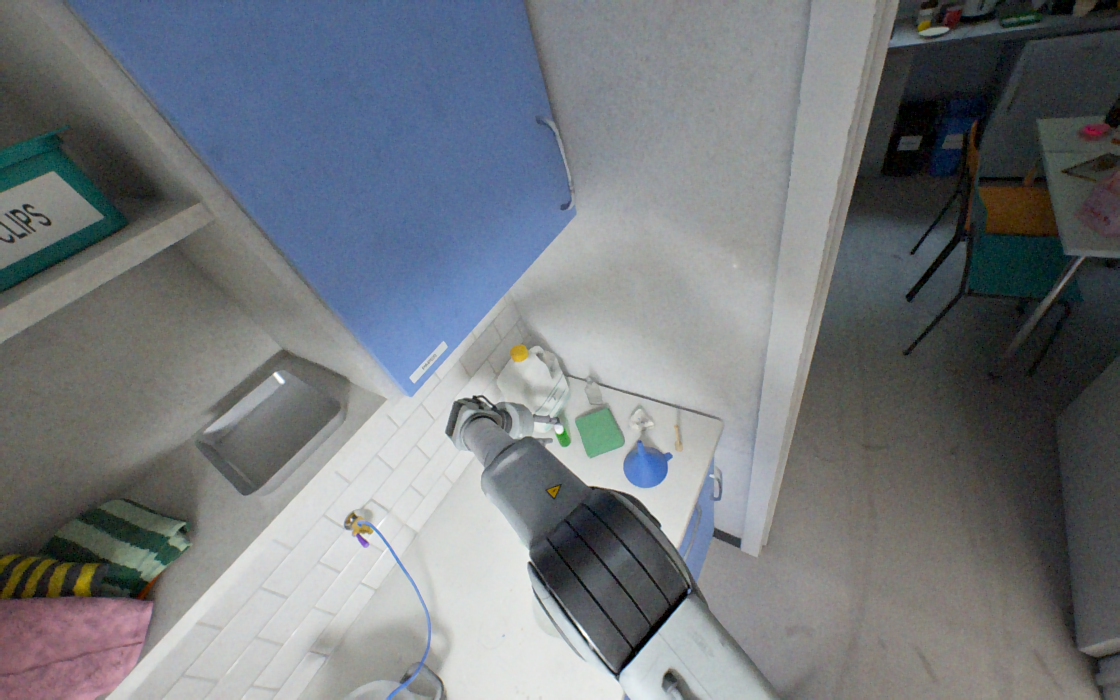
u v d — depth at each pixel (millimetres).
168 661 682
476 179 602
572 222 895
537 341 1337
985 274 1809
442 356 619
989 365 1972
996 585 1428
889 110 2889
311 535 847
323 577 891
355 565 954
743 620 1538
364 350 530
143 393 574
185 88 331
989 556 1486
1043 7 2464
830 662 1400
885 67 2746
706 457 1047
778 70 532
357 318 493
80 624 397
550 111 706
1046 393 1820
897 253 2627
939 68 3032
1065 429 1644
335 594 926
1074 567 1383
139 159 384
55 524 530
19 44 332
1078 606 1317
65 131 439
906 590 1479
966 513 1592
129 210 439
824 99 520
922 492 1678
